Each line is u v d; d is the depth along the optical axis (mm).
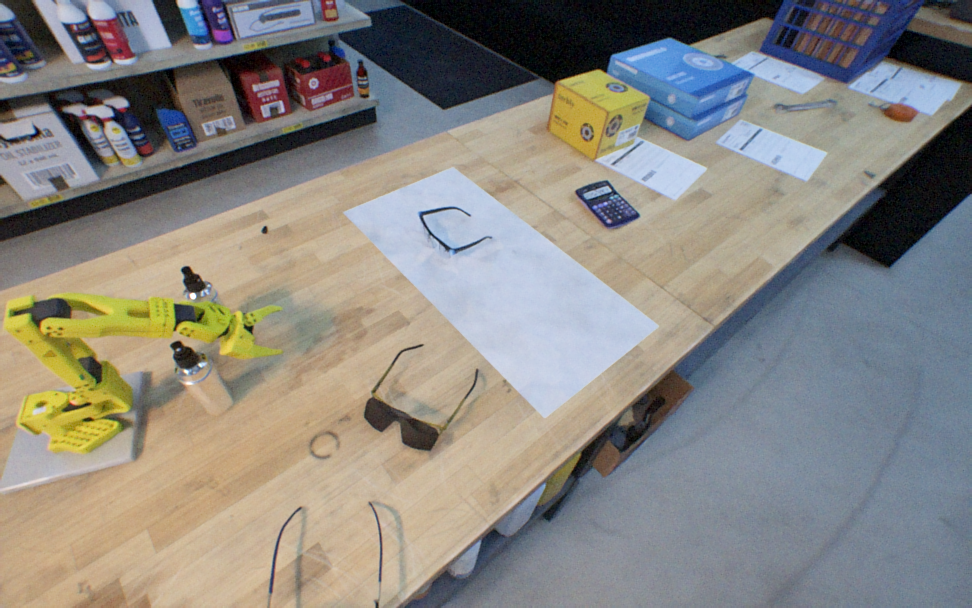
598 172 1286
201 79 2187
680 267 1061
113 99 2046
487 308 945
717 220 1184
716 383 1825
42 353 572
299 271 977
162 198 2321
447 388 822
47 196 2020
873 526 1509
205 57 2072
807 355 1945
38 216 2086
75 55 1880
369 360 848
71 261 2014
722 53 1914
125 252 980
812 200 1271
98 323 578
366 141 2768
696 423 1707
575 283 1006
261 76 2368
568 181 1249
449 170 1245
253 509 672
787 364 1908
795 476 1600
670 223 1163
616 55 1493
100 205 2212
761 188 1292
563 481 1055
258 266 979
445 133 1365
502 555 1383
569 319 941
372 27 3880
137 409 744
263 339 862
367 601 609
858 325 2074
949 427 1767
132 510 661
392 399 801
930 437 1734
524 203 1174
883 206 2235
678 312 972
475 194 1184
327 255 1012
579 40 3081
